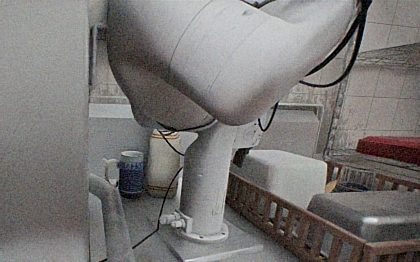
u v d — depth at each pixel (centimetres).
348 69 25.7
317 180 64.7
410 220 43.2
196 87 19.5
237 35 16.7
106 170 73.3
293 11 21.8
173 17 18.8
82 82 14.4
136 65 24.5
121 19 21.7
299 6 21.5
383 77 109.5
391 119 115.7
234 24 17.0
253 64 16.1
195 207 50.3
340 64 104.3
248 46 16.3
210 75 18.0
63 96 14.4
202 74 18.4
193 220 51.0
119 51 23.8
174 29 18.8
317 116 108.0
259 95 16.9
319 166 64.2
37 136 14.7
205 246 48.9
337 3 19.0
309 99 105.4
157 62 21.1
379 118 114.3
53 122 14.6
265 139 99.9
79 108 14.7
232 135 47.1
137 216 63.5
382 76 109.3
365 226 42.8
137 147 91.1
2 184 15.0
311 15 17.9
